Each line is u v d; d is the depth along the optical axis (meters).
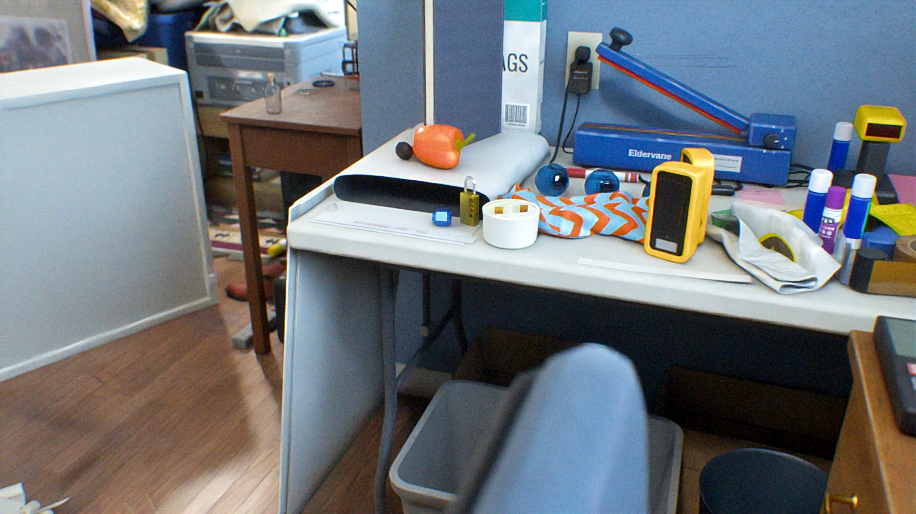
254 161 2.034
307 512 1.698
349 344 1.705
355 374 1.796
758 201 1.369
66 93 2.049
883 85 1.451
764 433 1.764
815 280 1.055
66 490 1.758
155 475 1.805
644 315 1.799
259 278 2.195
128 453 1.876
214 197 3.498
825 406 1.698
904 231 1.161
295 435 1.549
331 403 1.696
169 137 2.305
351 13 3.868
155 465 1.837
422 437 1.507
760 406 1.751
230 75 3.224
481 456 0.351
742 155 1.423
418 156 1.343
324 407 1.661
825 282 1.078
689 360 1.806
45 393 2.103
